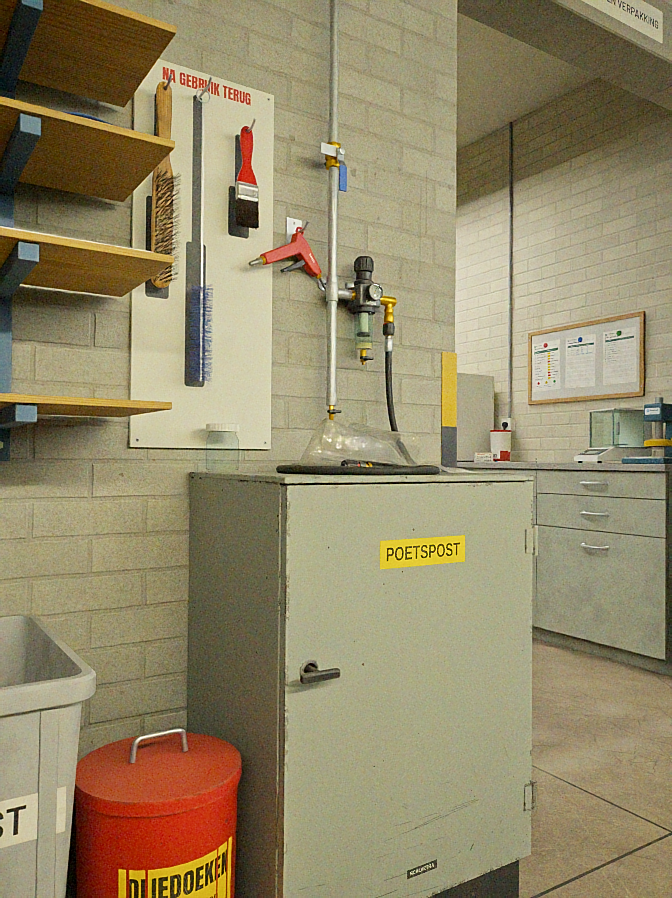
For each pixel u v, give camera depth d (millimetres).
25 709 892
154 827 1056
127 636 1455
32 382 1361
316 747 1189
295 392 1670
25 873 916
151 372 1473
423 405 1878
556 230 4305
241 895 1279
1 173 1217
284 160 1659
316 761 1189
